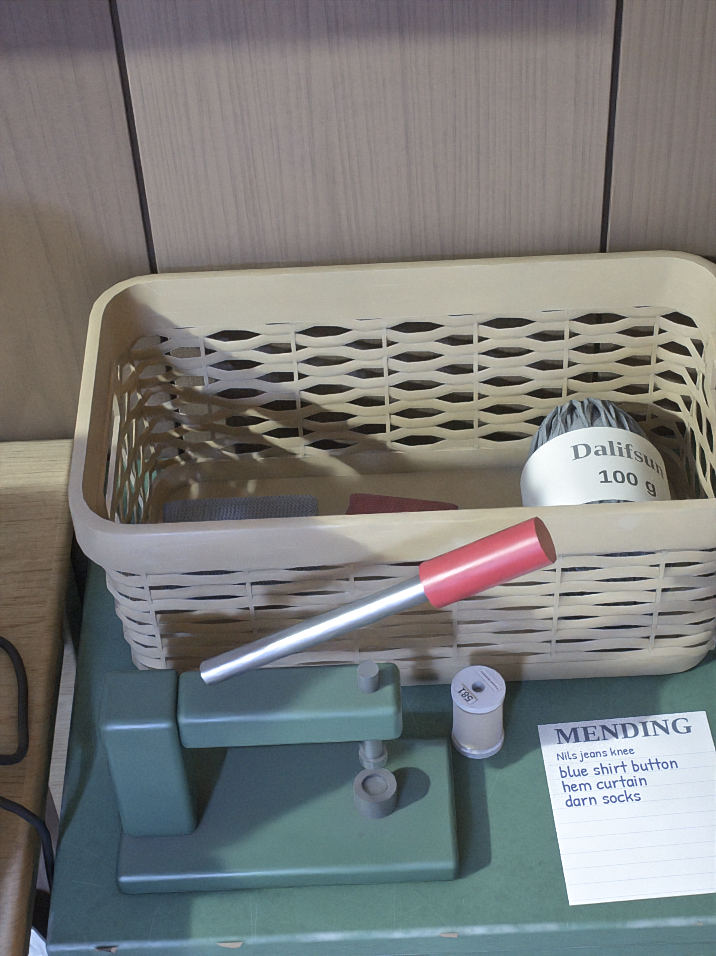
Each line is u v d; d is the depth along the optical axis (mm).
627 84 954
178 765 872
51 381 1092
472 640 962
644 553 964
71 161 980
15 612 1020
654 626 958
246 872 901
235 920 900
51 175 986
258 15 920
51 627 1014
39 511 1075
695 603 946
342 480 1105
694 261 1008
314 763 945
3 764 908
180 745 866
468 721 942
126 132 968
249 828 918
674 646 974
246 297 1024
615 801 939
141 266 1032
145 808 896
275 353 1080
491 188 999
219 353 1050
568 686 993
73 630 1165
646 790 943
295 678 865
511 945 900
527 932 892
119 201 1000
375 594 818
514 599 937
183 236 1017
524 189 1000
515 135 975
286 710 852
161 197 998
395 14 921
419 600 809
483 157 984
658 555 913
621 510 878
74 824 943
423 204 1006
